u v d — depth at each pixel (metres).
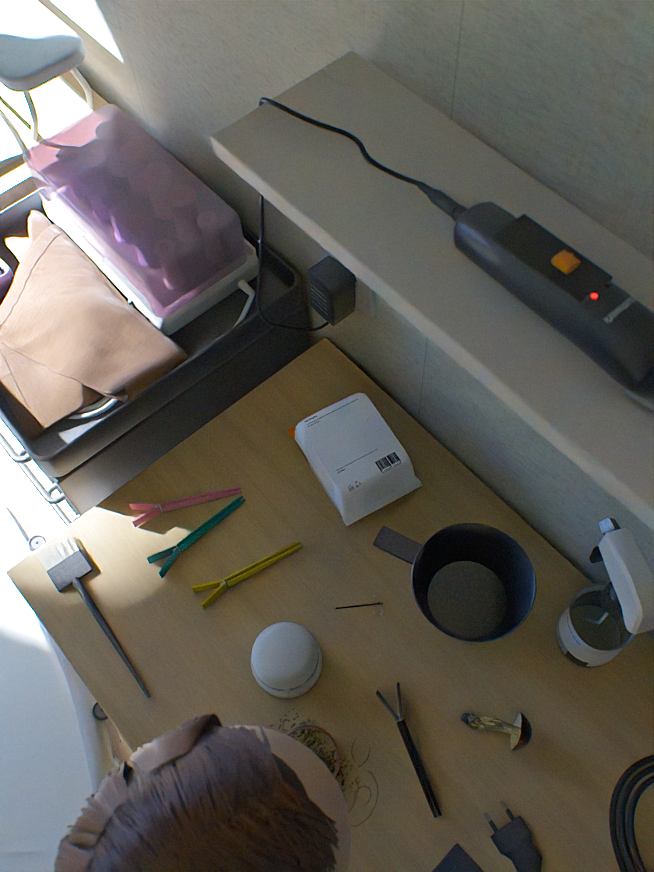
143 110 1.102
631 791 0.786
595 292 0.480
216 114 0.934
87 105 1.134
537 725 0.818
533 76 0.532
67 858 0.458
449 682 0.841
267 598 0.891
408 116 0.608
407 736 0.808
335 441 0.887
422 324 0.527
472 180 0.574
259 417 1.000
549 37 0.503
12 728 1.209
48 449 0.925
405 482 0.896
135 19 0.948
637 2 0.443
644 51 0.458
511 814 0.773
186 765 0.468
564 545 0.912
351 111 0.613
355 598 0.887
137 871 0.426
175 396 0.964
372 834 0.777
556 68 0.514
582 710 0.823
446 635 0.864
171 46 0.918
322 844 0.465
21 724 1.211
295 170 0.586
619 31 0.463
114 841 0.443
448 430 0.966
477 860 0.763
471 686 0.838
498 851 0.766
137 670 0.859
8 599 1.698
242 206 1.038
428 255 0.544
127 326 0.959
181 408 0.986
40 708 1.221
